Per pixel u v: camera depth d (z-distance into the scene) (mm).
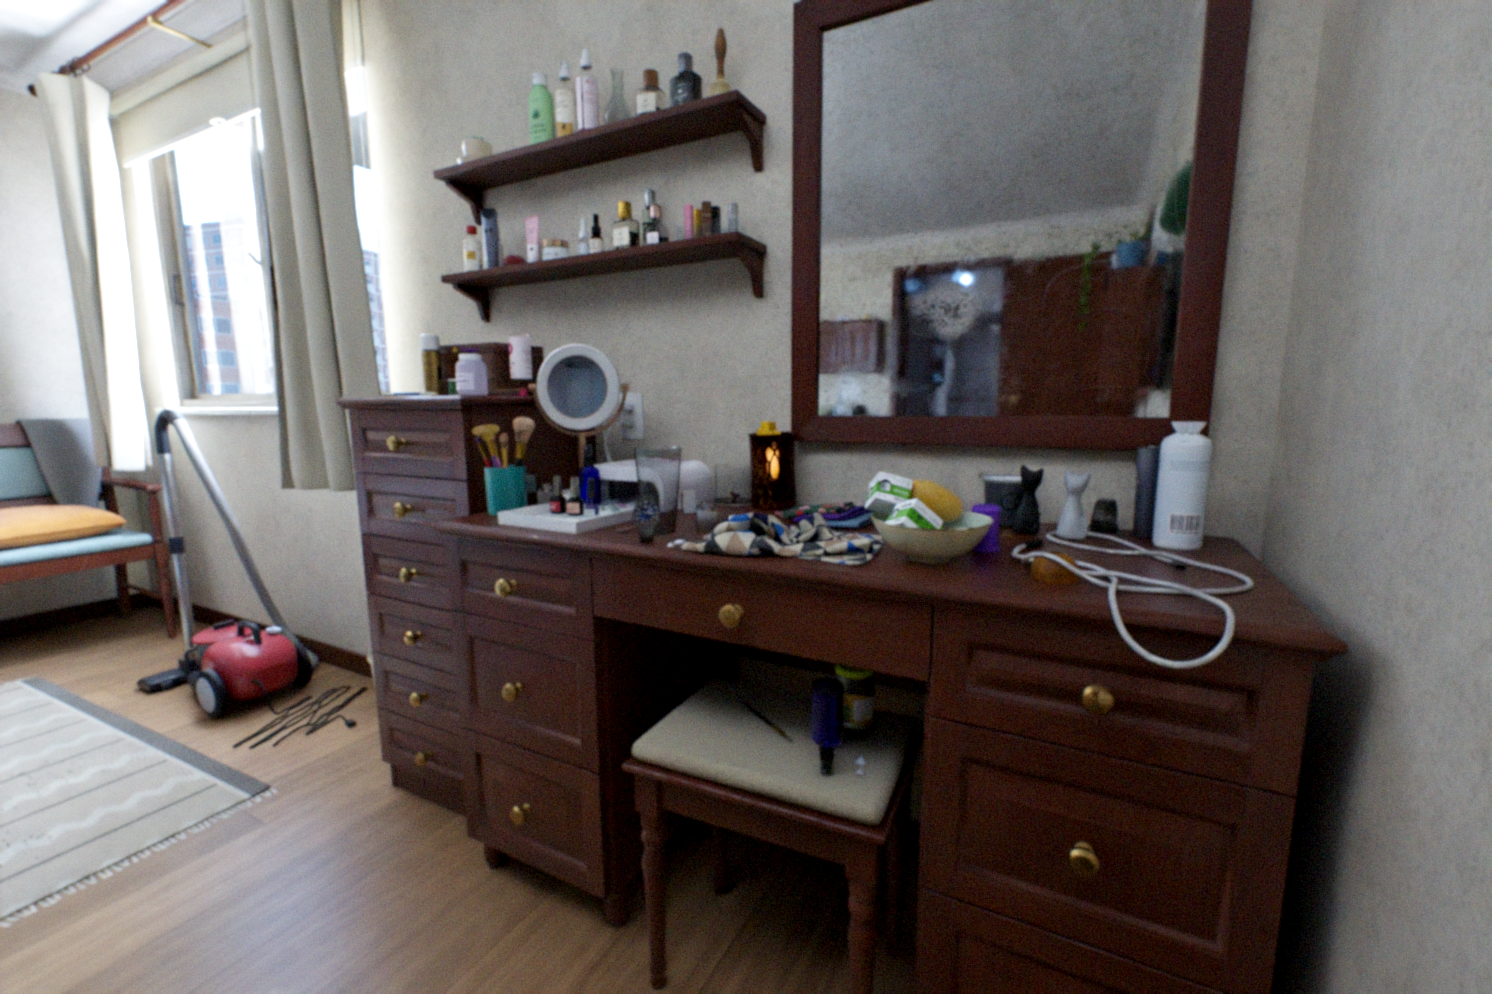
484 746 1257
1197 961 708
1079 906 763
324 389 1847
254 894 1288
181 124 2398
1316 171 903
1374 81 726
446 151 1787
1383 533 624
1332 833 690
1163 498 966
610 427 1531
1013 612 743
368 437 1472
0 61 2546
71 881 1318
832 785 892
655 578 998
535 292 1701
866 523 1156
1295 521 883
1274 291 987
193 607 2913
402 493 1437
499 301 1767
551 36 1566
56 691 2194
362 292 1772
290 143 1735
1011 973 814
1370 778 614
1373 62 732
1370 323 689
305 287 1801
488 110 1694
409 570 1463
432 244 1864
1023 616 740
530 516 1144
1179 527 951
